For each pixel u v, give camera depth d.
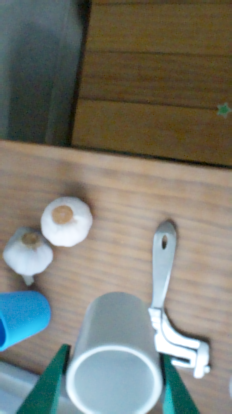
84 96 1.220
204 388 0.544
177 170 0.560
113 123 1.184
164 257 0.560
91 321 0.283
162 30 1.130
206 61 1.084
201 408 0.545
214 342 0.539
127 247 0.587
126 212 0.588
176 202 0.560
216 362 0.538
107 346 0.252
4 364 0.664
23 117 1.622
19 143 0.658
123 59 1.174
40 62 1.650
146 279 0.576
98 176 0.605
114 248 0.594
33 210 0.647
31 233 0.608
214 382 0.539
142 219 0.579
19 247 0.592
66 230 0.573
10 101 1.556
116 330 0.264
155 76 1.137
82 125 1.222
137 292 0.581
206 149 1.083
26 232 0.610
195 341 0.543
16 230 0.659
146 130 1.146
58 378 0.246
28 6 1.552
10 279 0.662
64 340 0.624
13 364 0.661
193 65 1.097
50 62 1.696
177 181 0.560
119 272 0.591
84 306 0.612
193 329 0.550
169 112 1.122
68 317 0.622
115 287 0.593
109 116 1.189
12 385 0.627
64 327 0.625
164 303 0.563
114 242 0.594
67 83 1.772
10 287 0.662
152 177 0.574
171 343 0.554
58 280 0.629
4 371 0.642
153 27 1.140
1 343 0.596
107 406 0.271
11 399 0.610
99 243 0.603
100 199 0.603
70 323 0.621
